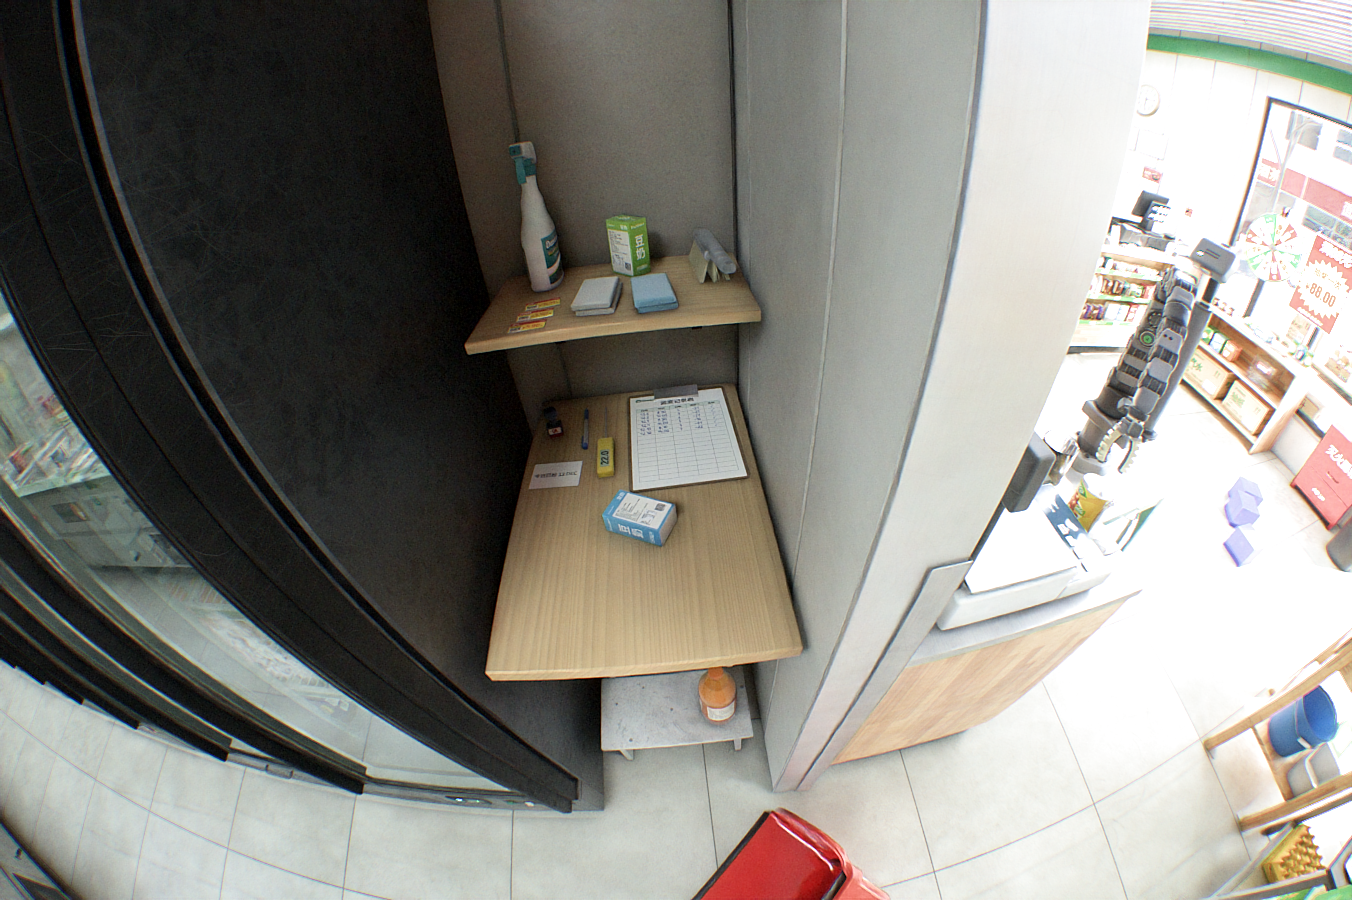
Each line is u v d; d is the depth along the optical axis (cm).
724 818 115.0
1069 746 116.8
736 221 93.0
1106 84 14.5
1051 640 77.5
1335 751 58.4
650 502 79.7
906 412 30.1
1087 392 267.4
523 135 71.5
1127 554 171.0
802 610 67.6
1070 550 73.3
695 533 79.7
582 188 80.1
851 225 34.2
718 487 87.6
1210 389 247.2
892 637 49.5
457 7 53.0
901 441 31.3
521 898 94.3
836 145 33.7
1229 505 178.0
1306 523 163.2
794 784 112.4
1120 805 97.1
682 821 114.5
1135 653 136.2
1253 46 128.5
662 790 121.7
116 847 58.5
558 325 69.6
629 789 121.8
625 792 121.0
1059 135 16.7
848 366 39.9
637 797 119.9
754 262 75.7
